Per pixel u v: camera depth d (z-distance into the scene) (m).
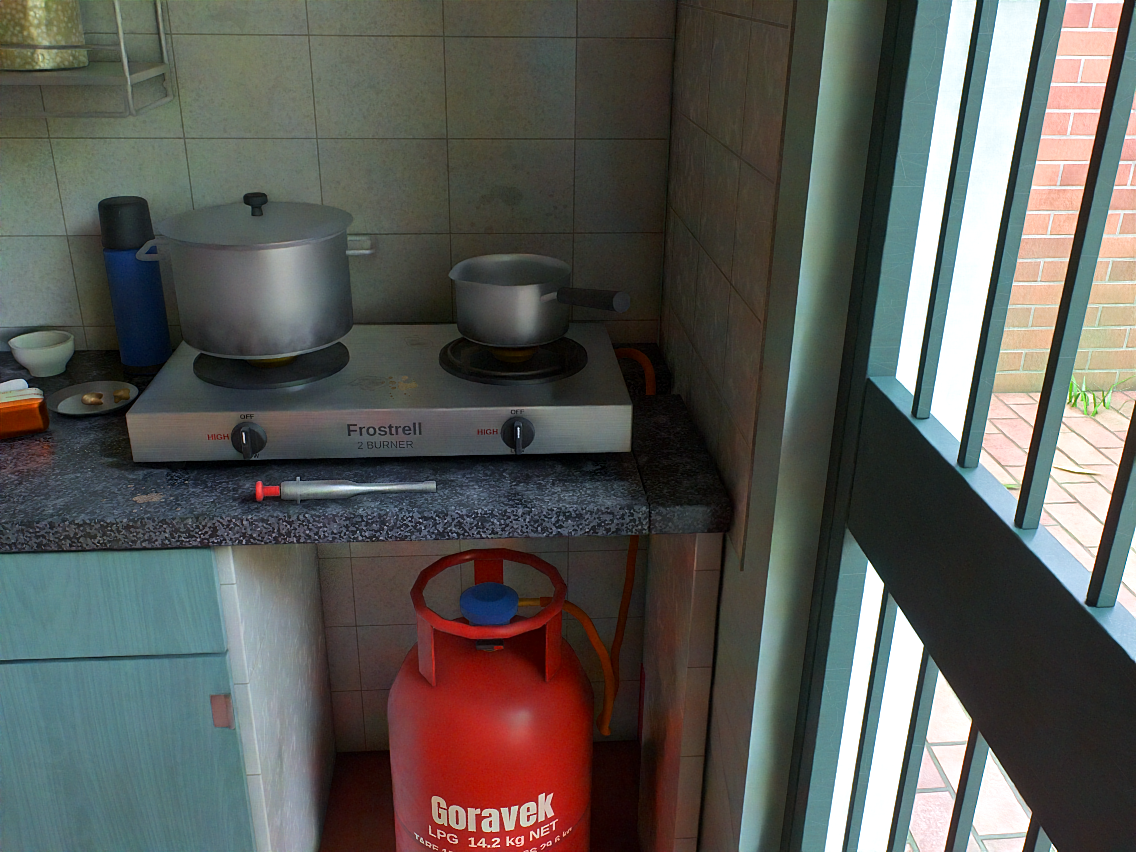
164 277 1.690
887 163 0.903
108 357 1.695
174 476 1.311
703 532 1.275
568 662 1.557
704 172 1.413
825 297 1.005
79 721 1.329
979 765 0.787
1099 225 0.623
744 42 1.186
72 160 1.607
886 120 0.904
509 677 1.502
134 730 1.341
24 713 1.318
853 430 1.000
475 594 1.513
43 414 1.409
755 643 1.186
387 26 1.564
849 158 0.953
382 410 1.292
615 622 2.024
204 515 1.220
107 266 1.563
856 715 1.215
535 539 1.937
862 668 1.188
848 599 1.065
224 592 1.292
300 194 1.653
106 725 1.335
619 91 1.626
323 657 1.950
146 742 1.350
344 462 1.354
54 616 1.265
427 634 1.466
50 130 1.587
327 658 1.997
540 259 1.474
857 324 0.987
